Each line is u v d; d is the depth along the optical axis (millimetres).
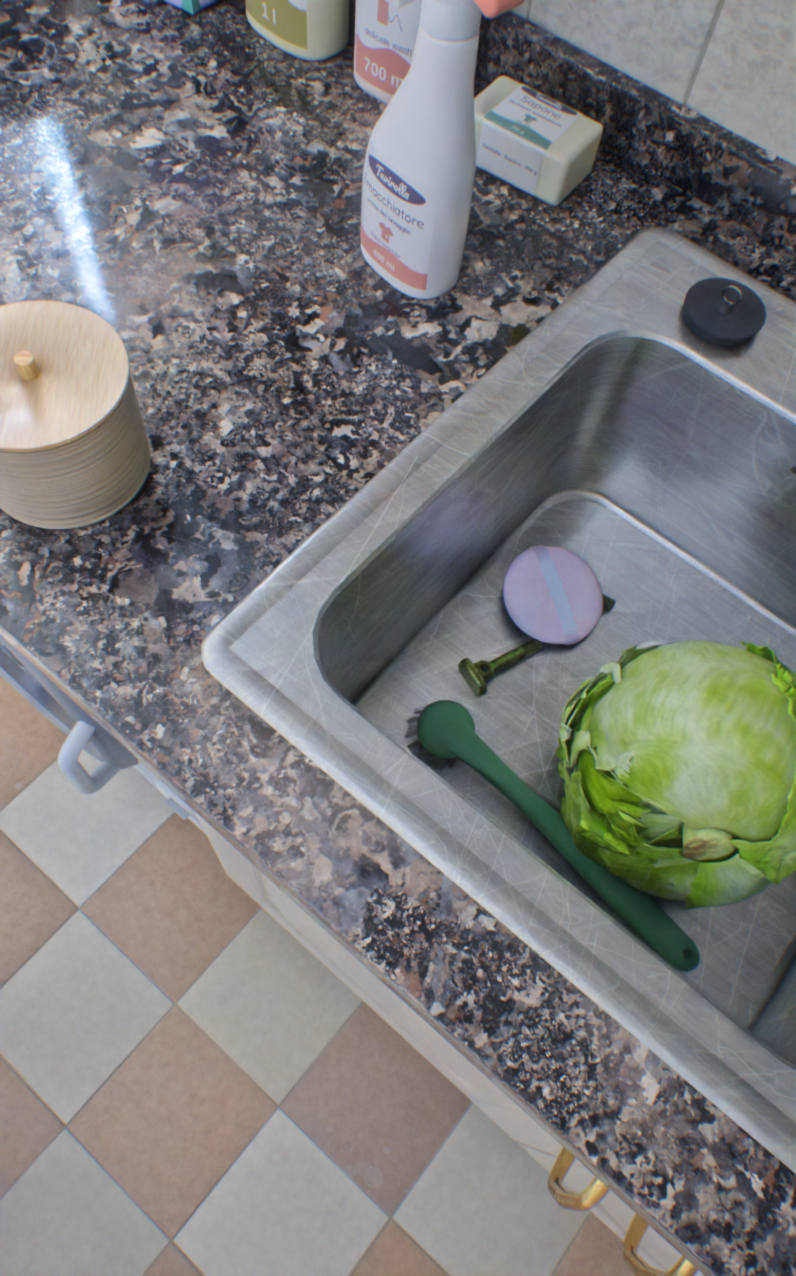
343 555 542
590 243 676
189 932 1299
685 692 511
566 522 769
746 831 510
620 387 680
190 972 1275
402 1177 1181
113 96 718
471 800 657
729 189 680
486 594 734
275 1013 1258
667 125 677
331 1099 1216
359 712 500
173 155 692
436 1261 1144
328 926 462
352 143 710
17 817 1356
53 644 508
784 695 510
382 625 633
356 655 627
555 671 707
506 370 611
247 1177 1171
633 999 439
